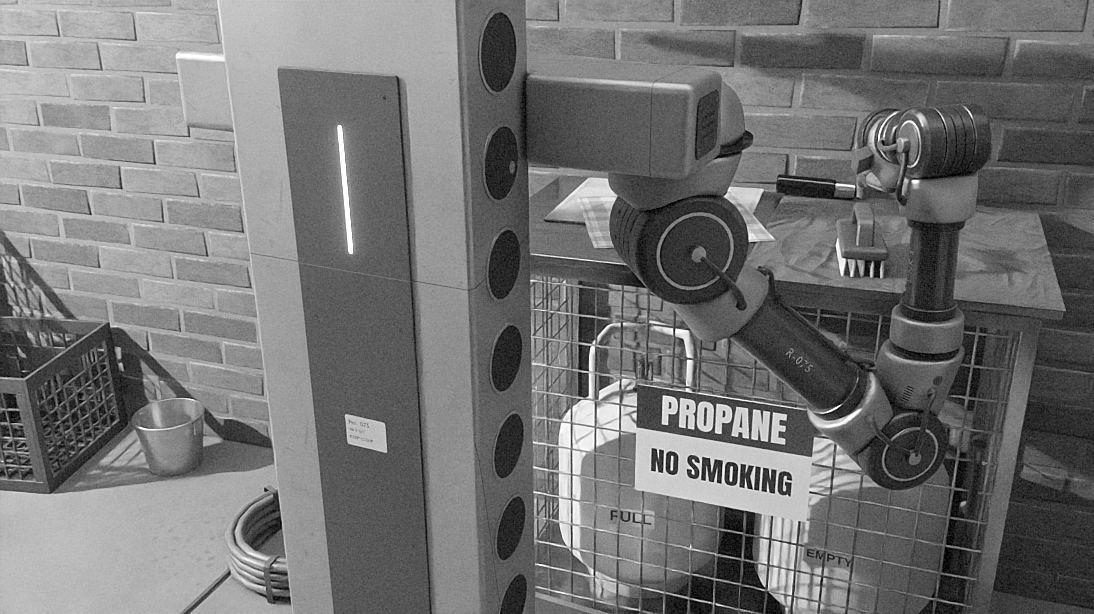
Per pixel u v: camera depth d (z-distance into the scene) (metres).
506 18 0.841
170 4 2.093
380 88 0.827
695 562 1.750
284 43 0.857
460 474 0.933
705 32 1.731
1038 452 1.781
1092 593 1.834
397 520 0.986
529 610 1.085
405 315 0.896
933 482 1.591
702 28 1.733
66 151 2.329
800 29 1.679
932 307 1.107
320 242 0.910
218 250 2.270
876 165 1.179
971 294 1.295
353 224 0.887
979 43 1.590
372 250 0.887
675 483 1.537
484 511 0.945
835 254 1.449
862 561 1.571
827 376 1.102
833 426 1.127
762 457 1.470
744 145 0.961
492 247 0.877
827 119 1.711
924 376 1.117
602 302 1.978
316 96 0.858
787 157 1.757
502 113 0.860
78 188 2.357
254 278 0.963
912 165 1.056
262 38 0.865
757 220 1.600
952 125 1.028
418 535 0.980
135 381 2.508
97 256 2.407
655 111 0.836
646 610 1.778
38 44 2.248
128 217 2.330
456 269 0.858
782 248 1.477
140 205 2.305
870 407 1.109
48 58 2.252
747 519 2.033
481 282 0.870
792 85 1.712
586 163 0.880
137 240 2.344
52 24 2.216
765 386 1.920
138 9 2.126
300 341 0.965
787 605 1.669
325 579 1.064
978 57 1.598
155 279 2.371
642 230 0.973
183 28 2.101
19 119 2.345
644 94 0.836
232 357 2.368
